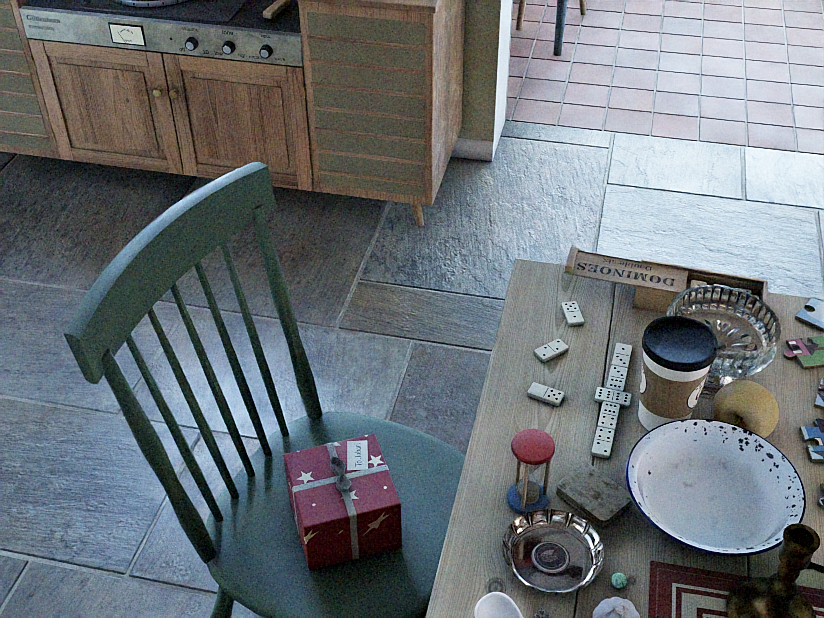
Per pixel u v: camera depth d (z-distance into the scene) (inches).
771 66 147.38
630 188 124.23
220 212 60.06
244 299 63.80
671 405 51.56
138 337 104.23
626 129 134.49
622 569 47.22
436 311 106.92
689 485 50.88
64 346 103.30
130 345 55.60
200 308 107.82
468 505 50.11
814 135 132.92
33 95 115.68
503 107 132.39
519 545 48.29
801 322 60.18
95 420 95.48
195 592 81.35
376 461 62.50
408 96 104.60
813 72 145.91
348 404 96.78
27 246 116.11
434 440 69.39
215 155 115.59
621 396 55.23
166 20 106.42
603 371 57.22
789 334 59.39
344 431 70.21
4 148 122.14
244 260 113.81
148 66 110.12
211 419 95.46
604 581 46.73
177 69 109.18
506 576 46.99
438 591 46.41
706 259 113.26
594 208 120.87
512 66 148.13
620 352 57.87
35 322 106.15
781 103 139.40
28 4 109.66
